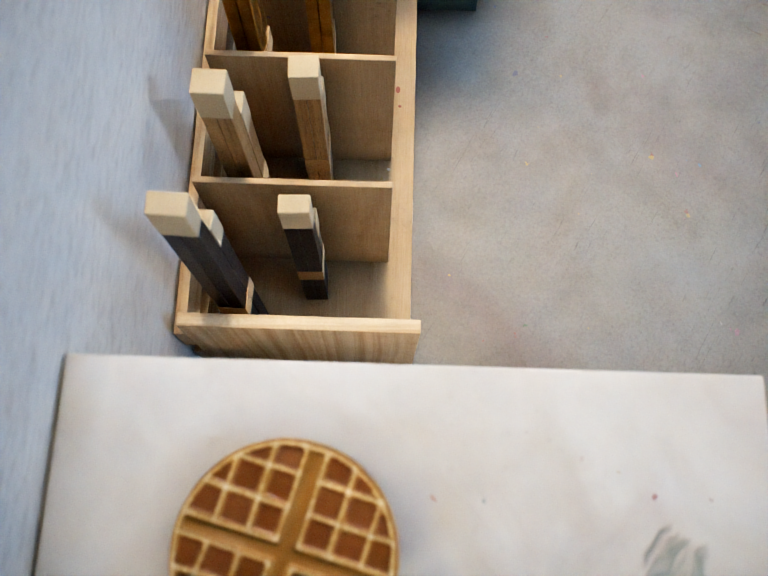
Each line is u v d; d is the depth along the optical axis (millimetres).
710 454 643
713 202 1675
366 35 1326
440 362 1573
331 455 601
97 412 647
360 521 590
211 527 590
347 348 1060
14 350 578
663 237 1651
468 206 1667
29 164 592
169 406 649
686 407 653
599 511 629
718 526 627
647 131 1720
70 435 642
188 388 654
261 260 1315
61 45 643
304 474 599
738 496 633
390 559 581
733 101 1742
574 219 1661
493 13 1799
